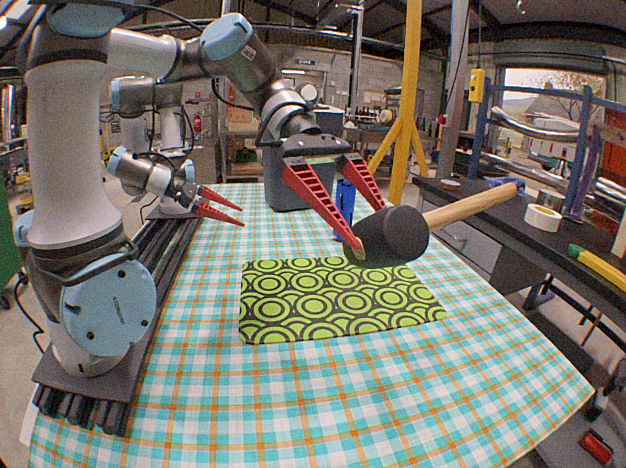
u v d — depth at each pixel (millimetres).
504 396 298
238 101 6492
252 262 608
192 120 6353
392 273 598
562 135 1268
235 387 321
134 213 2672
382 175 3998
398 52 9730
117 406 230
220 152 4130
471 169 1954
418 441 256
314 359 378
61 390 215
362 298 512
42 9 75
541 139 1453
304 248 693
